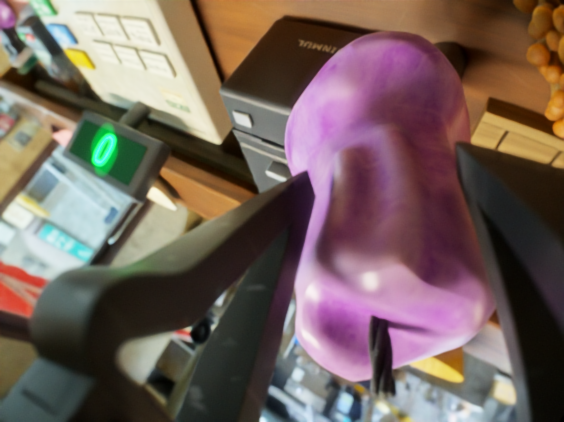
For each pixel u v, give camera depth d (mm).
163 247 67
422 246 69
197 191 535
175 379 3742
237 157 652
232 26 354
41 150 1546
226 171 668
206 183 498
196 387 71
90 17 361
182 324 51
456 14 217
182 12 335
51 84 947
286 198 84
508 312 51
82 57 474
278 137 278
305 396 6129
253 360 68
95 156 495
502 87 242
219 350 74
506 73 230
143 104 517
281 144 287
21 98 753
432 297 69
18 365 1810
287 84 253
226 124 492
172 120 515
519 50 209
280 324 78
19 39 733
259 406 68
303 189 93
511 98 245
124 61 413
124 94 532
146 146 466
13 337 1722
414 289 68
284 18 308
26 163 1496
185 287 52
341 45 265
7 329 1709
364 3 251
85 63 488
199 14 364
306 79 252
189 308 53
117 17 340
